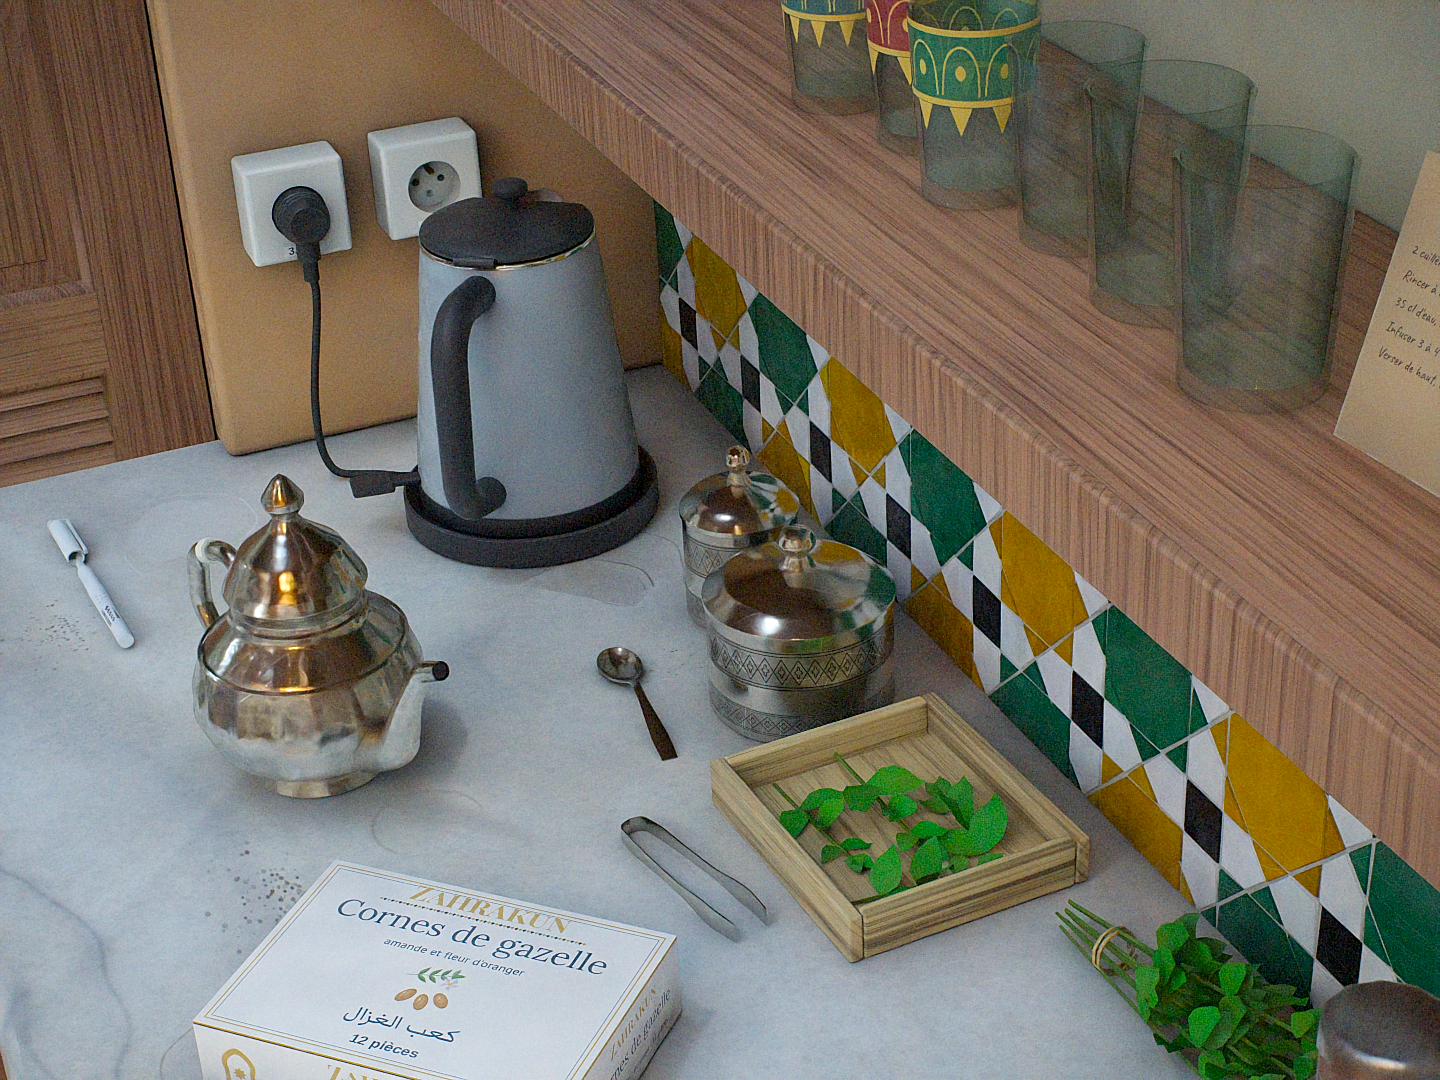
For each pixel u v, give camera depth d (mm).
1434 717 721
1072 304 988
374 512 1776
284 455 1862
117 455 3039
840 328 1023
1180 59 1170
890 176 1121
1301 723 755
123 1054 1273
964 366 943
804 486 1736
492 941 1257
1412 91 1010
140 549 1744
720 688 1499
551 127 1839
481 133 1820
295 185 1739
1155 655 1308
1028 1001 1275
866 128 1177
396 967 1243
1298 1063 1166
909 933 1317
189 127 1733
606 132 1251
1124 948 1308
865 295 1001
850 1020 1269
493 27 1396
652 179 1201
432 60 1780
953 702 1523
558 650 1598
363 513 1775
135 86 2839
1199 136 1146
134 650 1624
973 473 934
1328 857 1194
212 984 1319
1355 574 794
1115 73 1229
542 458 1670
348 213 1807
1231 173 1104
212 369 1829
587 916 1271
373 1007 1216
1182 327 964
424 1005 1216
